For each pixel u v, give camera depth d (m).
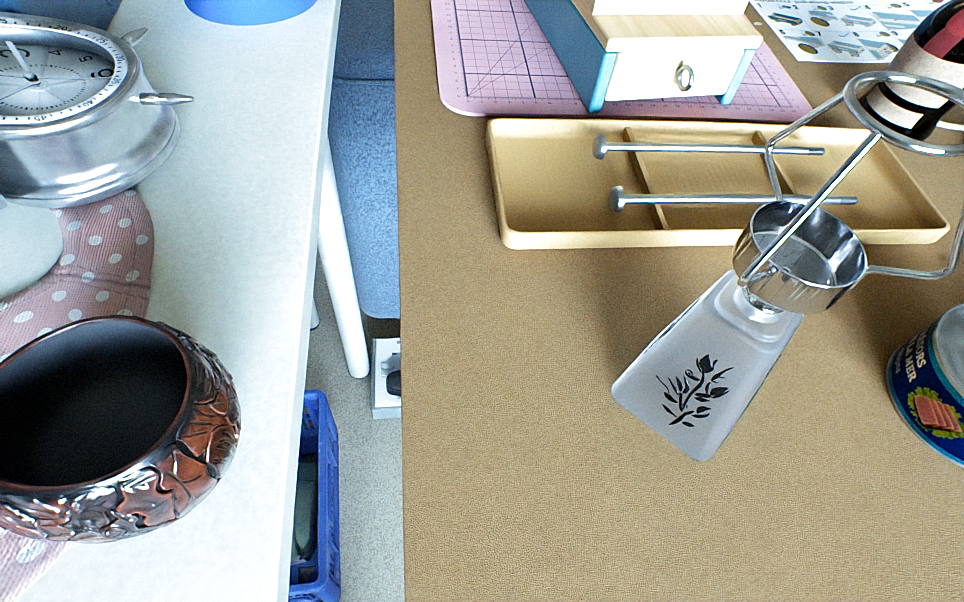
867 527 0.261
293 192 0.349
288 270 0.315
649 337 0.312
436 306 0.310
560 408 0.282
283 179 0.355
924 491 0.274
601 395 0.288
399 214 0.347
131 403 0.249
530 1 0.490
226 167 0.356
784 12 0.560
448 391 0.281
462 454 0.264
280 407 0.268
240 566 0.227
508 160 0.381
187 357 0.211
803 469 0.275
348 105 0.690
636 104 0.432
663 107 0.434
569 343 0.305
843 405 0.299
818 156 0.419
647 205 0.367
